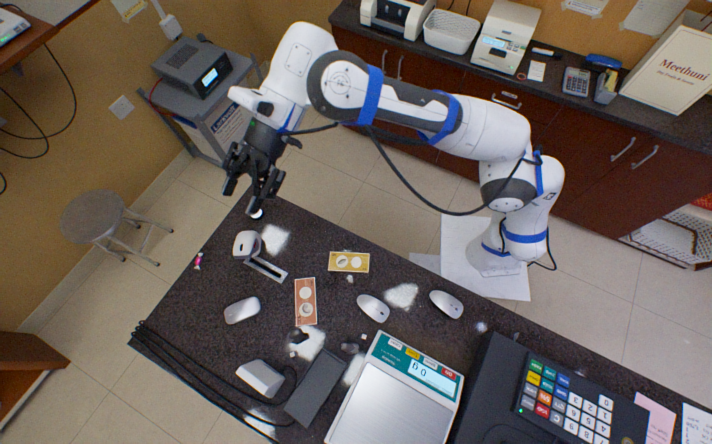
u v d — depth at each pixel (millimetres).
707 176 1357
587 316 1857
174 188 2244
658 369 1740
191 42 1816
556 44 1474
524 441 775
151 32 1734
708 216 1578
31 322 1822
